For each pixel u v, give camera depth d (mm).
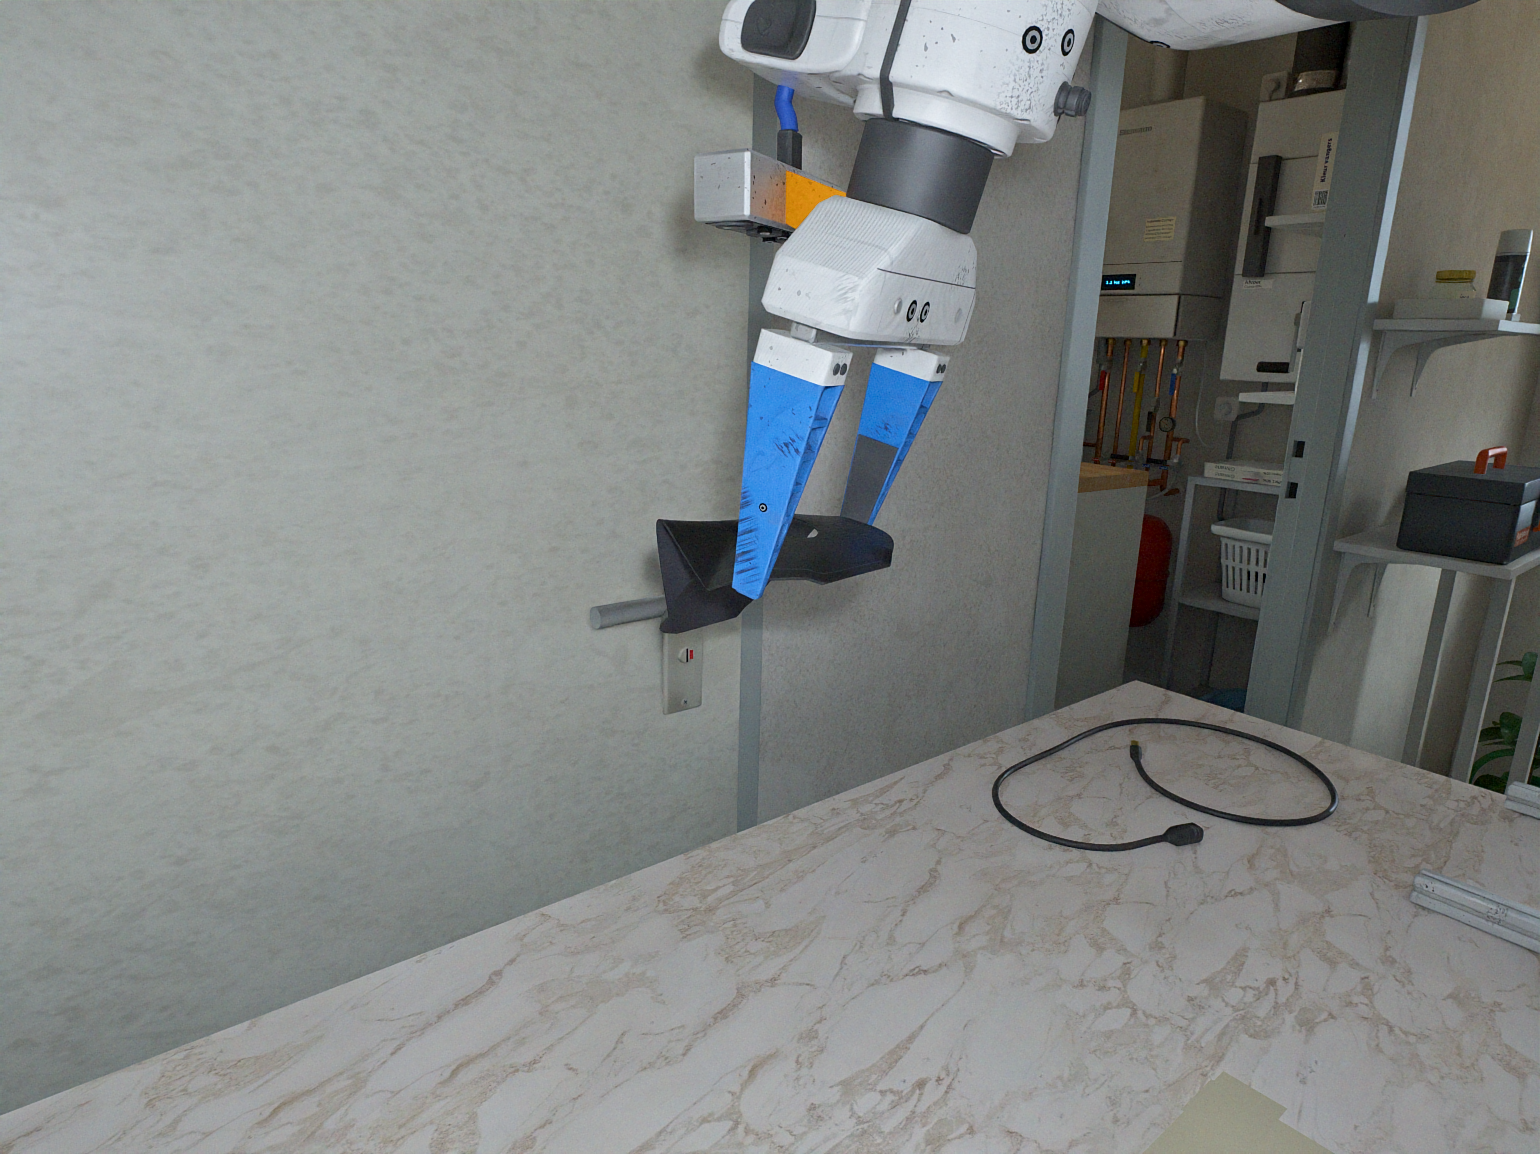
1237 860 702
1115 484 2445
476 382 638
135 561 533
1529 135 2060
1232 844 725
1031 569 1164
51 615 514
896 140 343
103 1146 433
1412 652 2308
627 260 692
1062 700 2523
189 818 580
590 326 684
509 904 743
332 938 655
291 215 548
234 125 521
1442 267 1881
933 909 631
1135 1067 497
